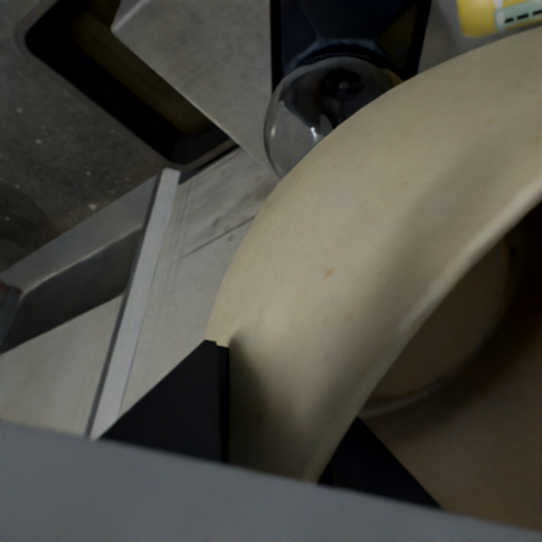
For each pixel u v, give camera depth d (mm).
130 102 1568
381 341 65
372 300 70
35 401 1879
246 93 443
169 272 1513
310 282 84
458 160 77
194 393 79
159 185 1782
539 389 203
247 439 85
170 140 1634
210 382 83
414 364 192
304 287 85
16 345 2180
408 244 71
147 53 426
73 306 2031
